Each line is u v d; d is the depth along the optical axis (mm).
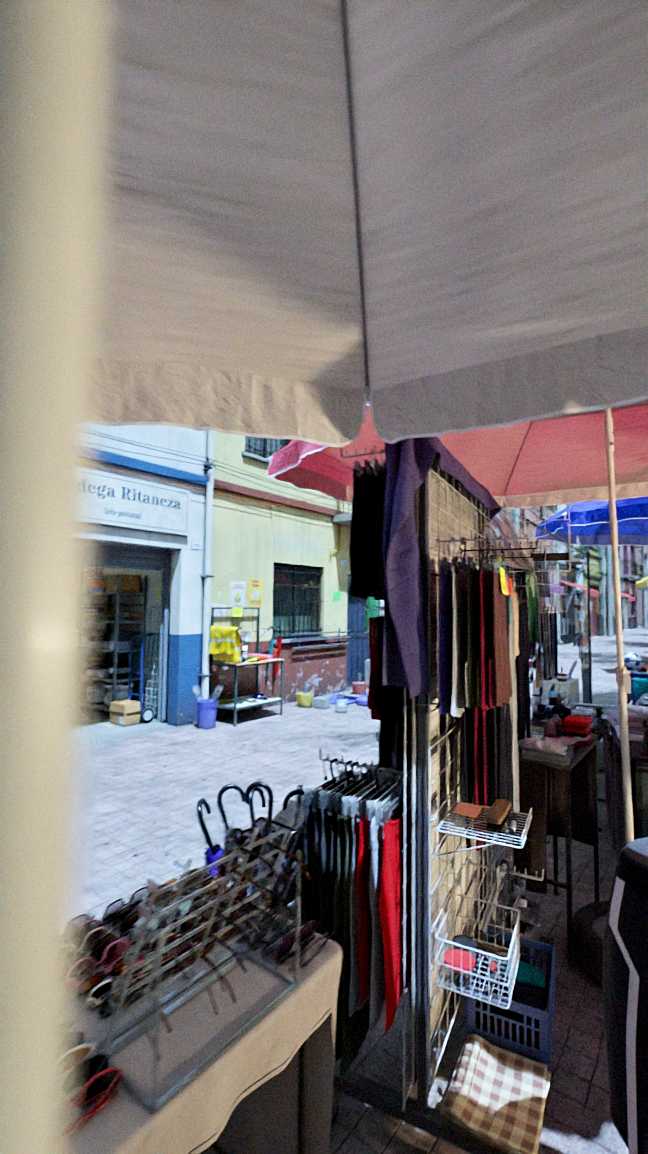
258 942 1240
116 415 1114
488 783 1685
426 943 1487
